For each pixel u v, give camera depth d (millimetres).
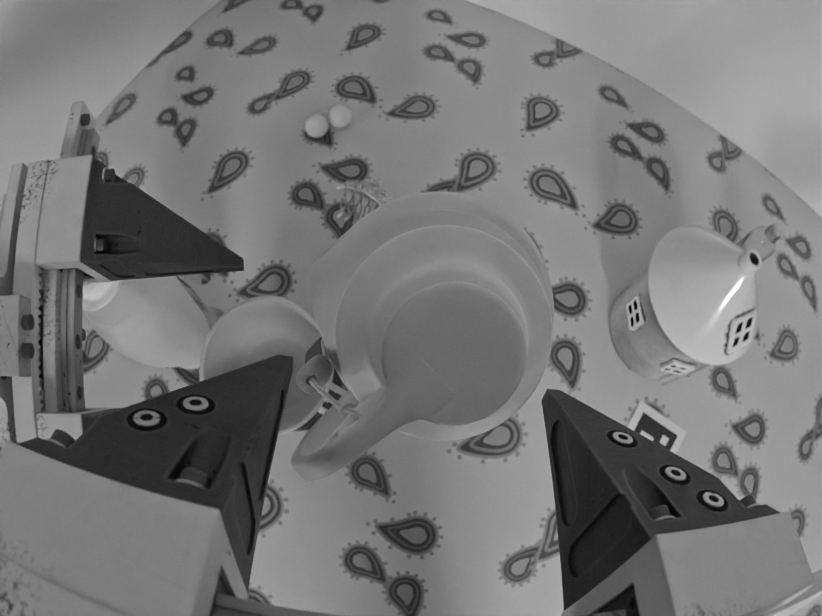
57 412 137
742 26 383
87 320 531
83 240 144
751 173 533
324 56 634
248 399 97
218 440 82
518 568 415
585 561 86
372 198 514
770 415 432
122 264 153
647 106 574
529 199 537
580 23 569
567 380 471
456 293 93
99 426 73
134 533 53
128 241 156
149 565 50
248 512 85
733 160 541
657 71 550
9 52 417
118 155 612
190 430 81
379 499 448
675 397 454
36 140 557
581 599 81
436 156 562
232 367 341
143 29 616
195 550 54
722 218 514
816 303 466
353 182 558
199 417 86
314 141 582
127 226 154
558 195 536
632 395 459
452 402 95
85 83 583
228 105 618
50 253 138
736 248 310
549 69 601
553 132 565
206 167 585
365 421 95
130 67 646
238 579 74
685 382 457
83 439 68
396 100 595
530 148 559
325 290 143
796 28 320
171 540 54
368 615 409
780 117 445
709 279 316
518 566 416
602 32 557
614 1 495
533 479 443
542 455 450
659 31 488
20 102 488
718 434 435
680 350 344
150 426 78
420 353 94
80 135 159
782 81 399
